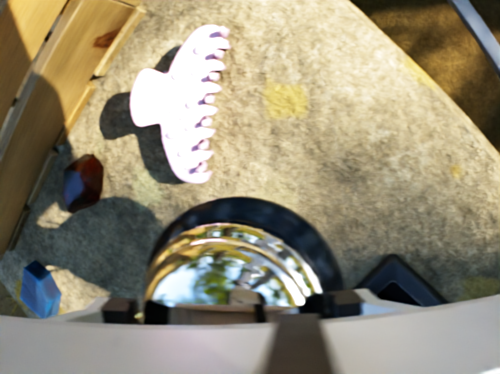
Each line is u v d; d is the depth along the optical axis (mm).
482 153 224
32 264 349
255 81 257
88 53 251
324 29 237
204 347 75
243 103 263
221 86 264
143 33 273
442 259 244
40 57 222
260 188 271
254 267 126
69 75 252
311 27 239
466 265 240
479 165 226
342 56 238
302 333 69
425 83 226
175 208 294
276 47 248
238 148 270
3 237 328
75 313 113
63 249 341
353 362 66
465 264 240
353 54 235
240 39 254
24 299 350
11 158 261
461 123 224
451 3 641
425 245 246
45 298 337
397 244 252
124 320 120
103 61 276
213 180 280
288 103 254
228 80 262
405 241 250
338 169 254
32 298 344
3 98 209
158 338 79
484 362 59
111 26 248
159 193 296
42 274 344
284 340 64
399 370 61
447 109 225
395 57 228
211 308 121
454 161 230
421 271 250
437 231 242
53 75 237
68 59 238
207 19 257
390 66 230
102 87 292
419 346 69
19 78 210
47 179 330
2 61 186
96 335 78
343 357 69
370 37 230
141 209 303
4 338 71
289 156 261
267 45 250
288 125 257
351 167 251
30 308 349
